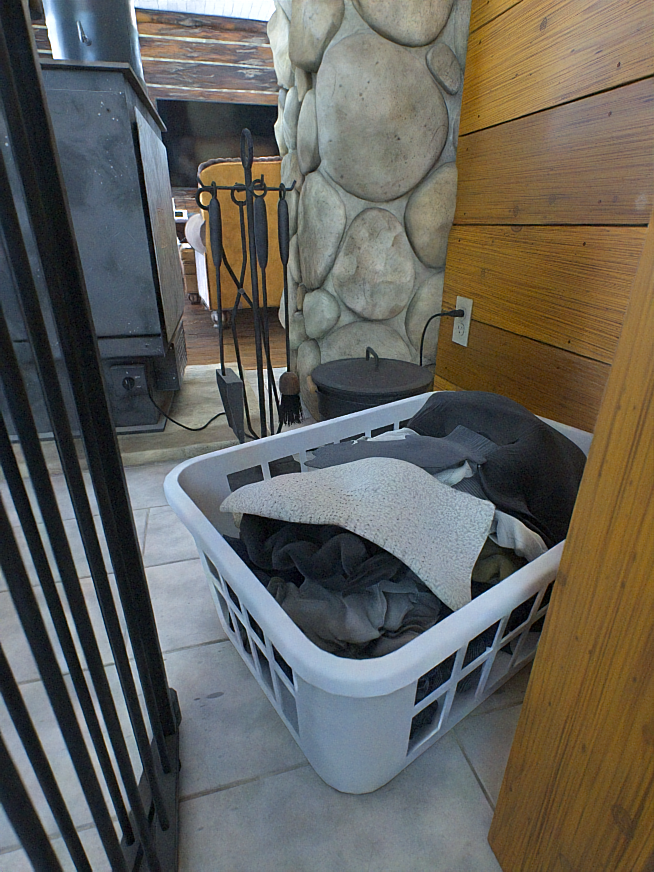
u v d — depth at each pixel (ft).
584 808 1.064
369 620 1.509
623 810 0.953
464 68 3.524
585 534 0.968
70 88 3.021
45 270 0.930
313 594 1.596
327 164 3.600
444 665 2.029
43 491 0.756
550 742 1.155
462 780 1.699
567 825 1.128
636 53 2.180
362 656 1.524
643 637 0.860
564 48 2.568
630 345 0.818
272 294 8.956
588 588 0.977
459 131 3.595
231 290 8.672
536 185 2.885
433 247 3.951
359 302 4.007
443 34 3.437
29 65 0.902
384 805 1.626
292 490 1.678
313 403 4.619
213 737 1.844
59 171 0.993
